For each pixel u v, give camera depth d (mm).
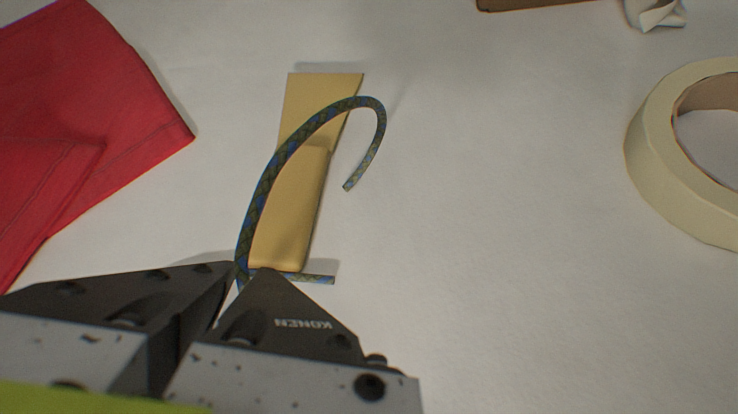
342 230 209
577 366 165
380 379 72
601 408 157
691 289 175
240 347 76
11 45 320
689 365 161
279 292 113
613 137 218
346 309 188
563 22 266
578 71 244
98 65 294
